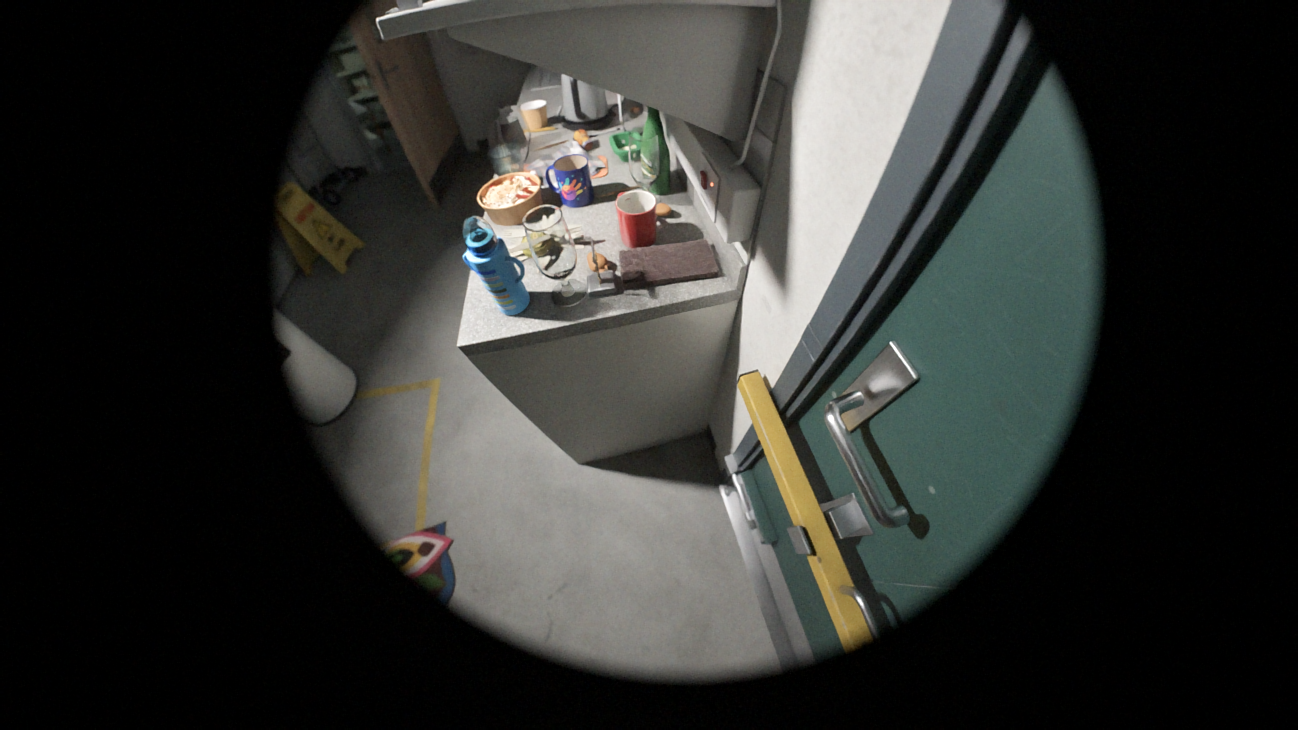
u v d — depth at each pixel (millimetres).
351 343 1430
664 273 616
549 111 1204
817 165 340
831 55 279
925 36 187
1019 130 167
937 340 261
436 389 1317
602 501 1076
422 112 2053
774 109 385
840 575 356
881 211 263
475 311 556
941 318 254
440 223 2122
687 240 702
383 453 1095
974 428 228
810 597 591
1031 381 181
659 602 863
